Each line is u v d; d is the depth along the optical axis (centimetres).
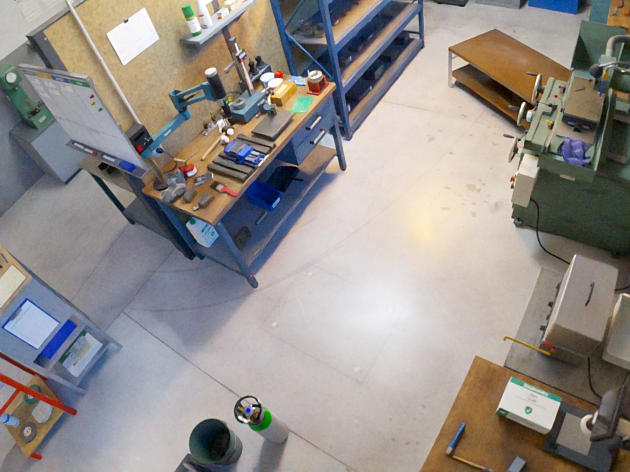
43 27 181.5
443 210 314.8
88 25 200.7
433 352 250.8
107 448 250.2
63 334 253.9
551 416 134.3
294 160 296.5
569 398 143.1
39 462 250.0
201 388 266.0
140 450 246.3
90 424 262.7
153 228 337.6
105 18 207.2
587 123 215.3
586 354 143.0
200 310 303.7
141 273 337.1
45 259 373.0
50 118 399.0
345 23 332.3
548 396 138.7
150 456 242.9
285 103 293.6
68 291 341.7
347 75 354.0
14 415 261.6
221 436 243.4
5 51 377.7
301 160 299.1
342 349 264.4
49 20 186.8
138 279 333.8
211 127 292.3
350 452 224.9
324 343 269.3
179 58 258.6
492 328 251.7
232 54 267.5
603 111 226.7
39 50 186.9
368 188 343.6
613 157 219.2
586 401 145.5
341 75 355.8
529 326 169.0
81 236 381.3
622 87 200.1
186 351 285.0
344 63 361.0
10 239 404.6
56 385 286.4
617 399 107.0
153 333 299.2
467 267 281.4
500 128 356.4
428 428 224.2
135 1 217.9
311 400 248.0
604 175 220.9
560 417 138.2
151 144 246.5
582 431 133.0
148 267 339.6
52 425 253.8
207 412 255.1
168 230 304.5
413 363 249.3
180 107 253.9
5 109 400.1
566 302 144.0
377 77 414.8
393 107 402.0
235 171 254.9
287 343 274.4
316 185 357.5
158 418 258.0
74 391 280.8
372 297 282.7
